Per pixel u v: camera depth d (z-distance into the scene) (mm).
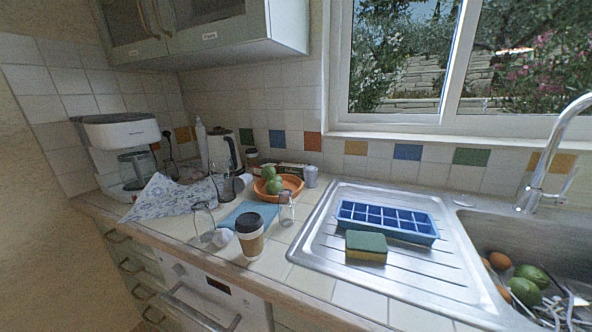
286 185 788
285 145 972
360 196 715
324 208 639
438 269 414
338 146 858
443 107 764
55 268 761
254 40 534
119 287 968
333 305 351
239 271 423
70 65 735
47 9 676
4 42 603
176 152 1158
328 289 377
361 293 367
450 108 753
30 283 707
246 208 642
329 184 801
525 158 612
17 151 652
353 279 391
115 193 716
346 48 863
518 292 477
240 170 935
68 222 781
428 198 685
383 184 783
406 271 412
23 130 658
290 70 835
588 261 521
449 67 744
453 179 714
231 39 552
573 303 455
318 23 737
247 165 1068
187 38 615
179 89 1134
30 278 706
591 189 573
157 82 1021
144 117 693
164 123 1077
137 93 946
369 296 361
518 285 481
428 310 333
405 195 710
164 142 1088
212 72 1011
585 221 530
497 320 313
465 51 683
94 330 894
